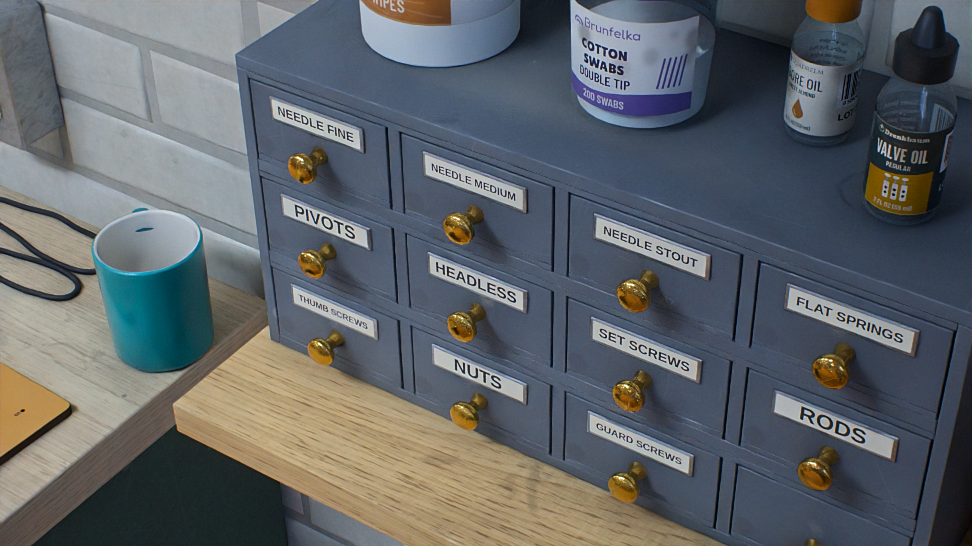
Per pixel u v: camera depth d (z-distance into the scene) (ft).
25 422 3.761
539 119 2.697
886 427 2.472
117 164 4.275
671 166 2.578
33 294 4.169
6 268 4.275
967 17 2.655
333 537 4.654
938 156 2.362
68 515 3.813
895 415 2.449
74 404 3.842
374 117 2.766
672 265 2.544
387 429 3.081
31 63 4.137
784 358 2.517
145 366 3.907
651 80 2.580
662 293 2.594
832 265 2.368
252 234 4.096
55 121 4.279
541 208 2.650
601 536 2.852
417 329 3.004
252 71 2.886
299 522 4.718
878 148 2.384
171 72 3.941
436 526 2.878
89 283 4.216
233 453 3.116
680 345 2.632
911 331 2.343
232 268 4.226
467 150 2.678
